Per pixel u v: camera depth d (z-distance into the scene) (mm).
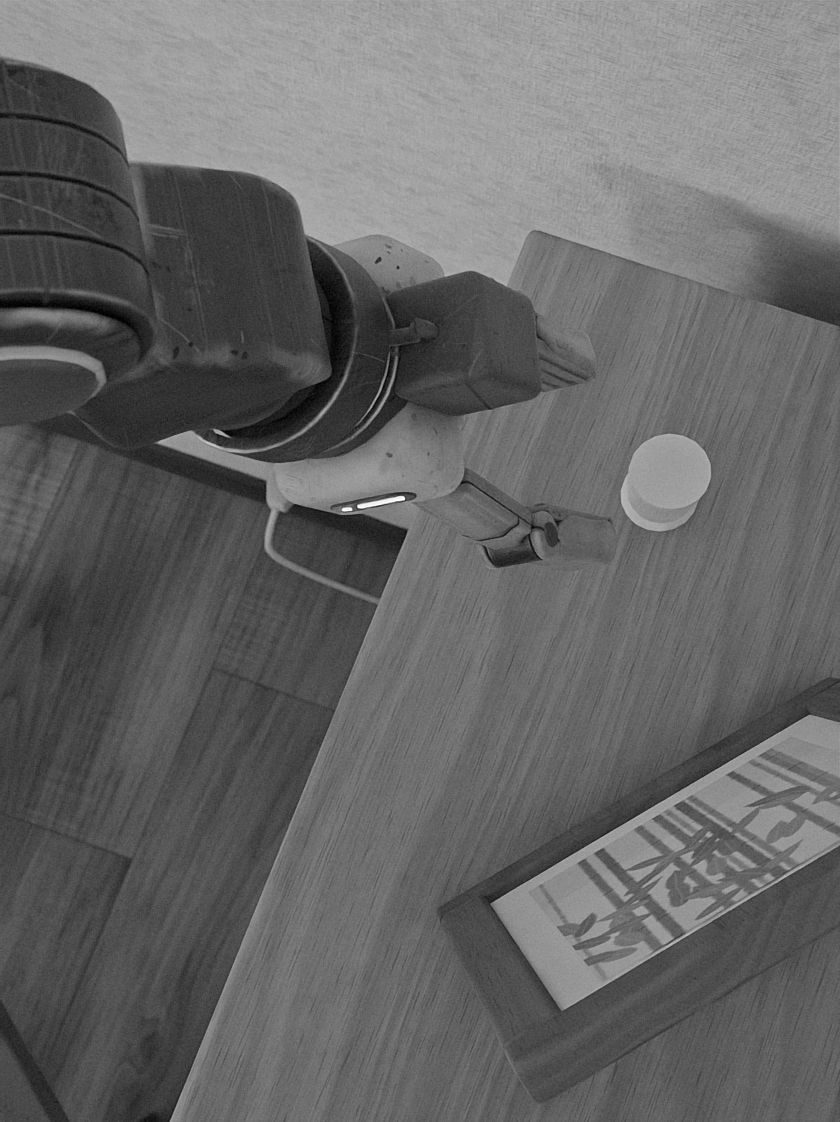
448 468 390
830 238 575
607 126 553
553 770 540
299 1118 525
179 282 320
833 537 549
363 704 545
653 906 428
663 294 563
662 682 543
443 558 551
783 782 469
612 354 560
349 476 383
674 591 547
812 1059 524
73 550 1375
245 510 1376
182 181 327
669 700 542
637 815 522
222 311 323
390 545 1358
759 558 548
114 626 1364
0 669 1361
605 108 541
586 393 558
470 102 570
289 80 603
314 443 365
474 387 372
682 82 510
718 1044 525
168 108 667
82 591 1369
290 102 621
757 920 371
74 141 290
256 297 328
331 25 552
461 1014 529
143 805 1341
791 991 527
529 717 542
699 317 561
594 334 562
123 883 1332
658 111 531
